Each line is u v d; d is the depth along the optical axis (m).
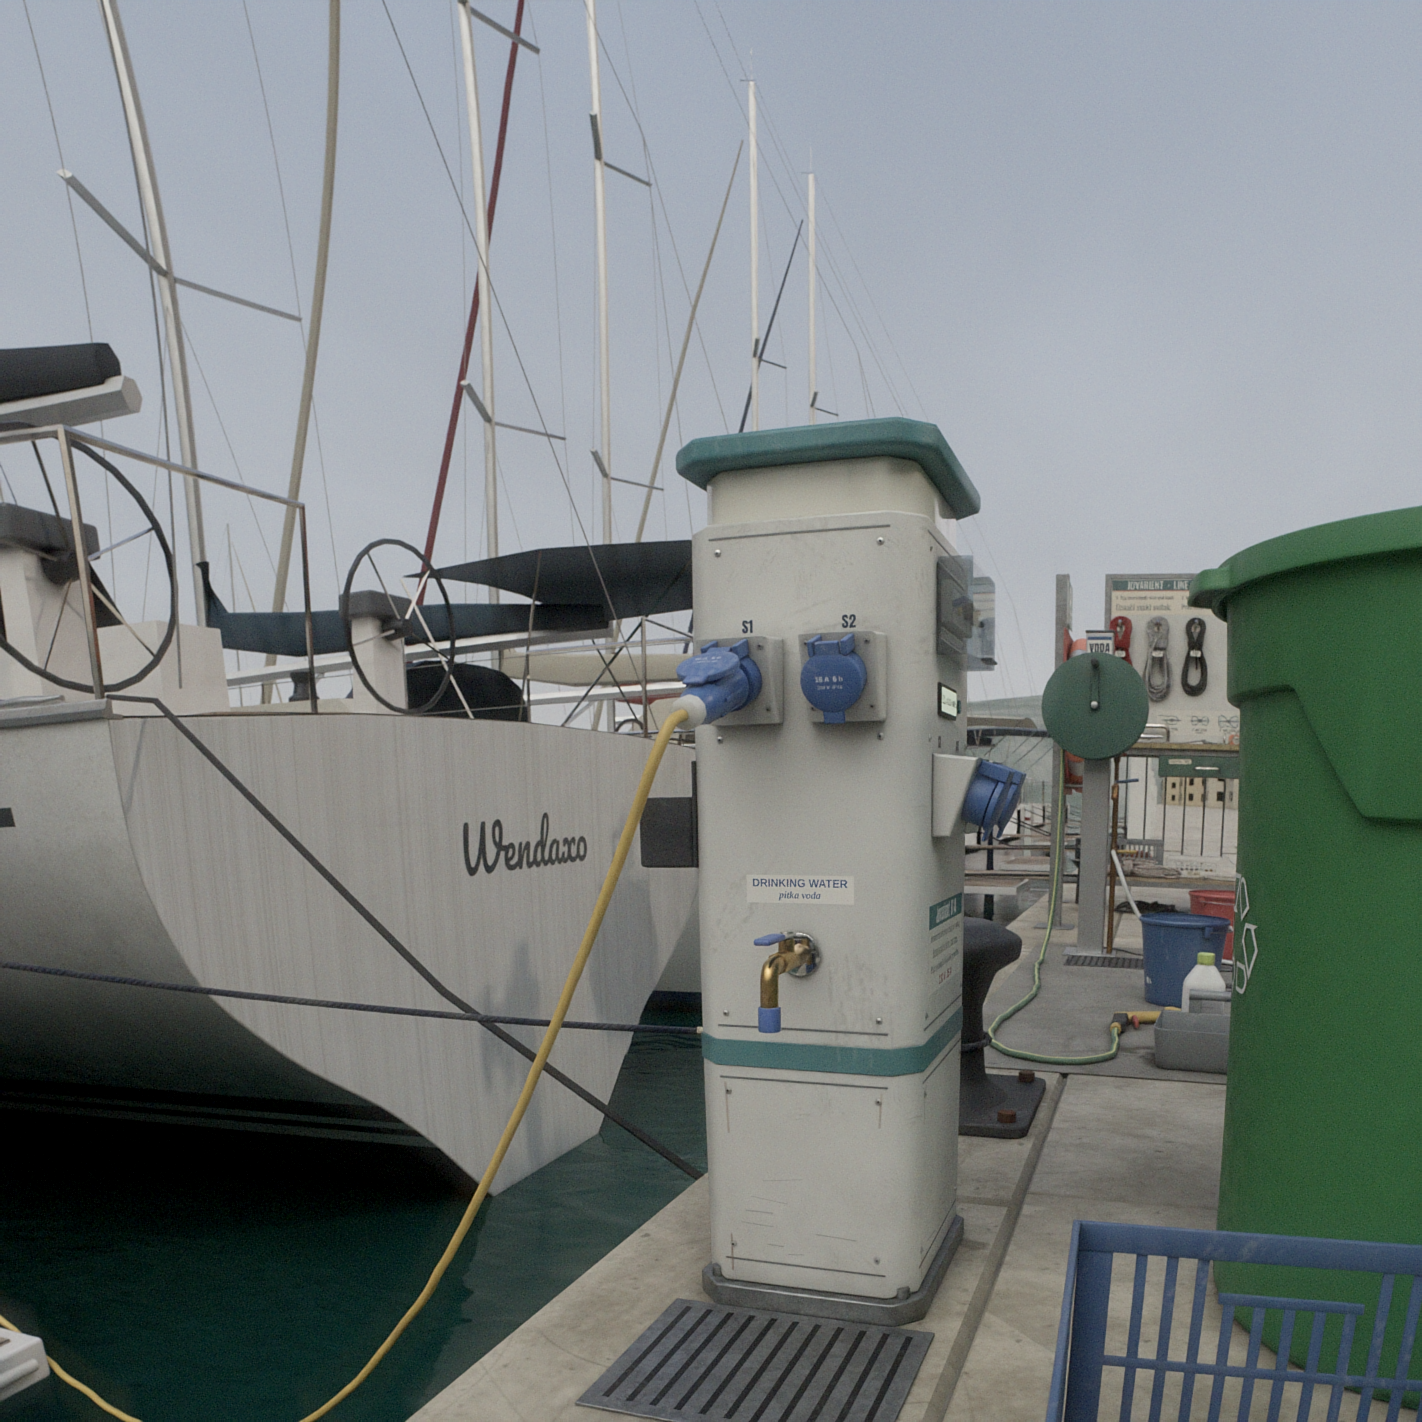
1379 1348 0.870
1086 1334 0.933
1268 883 1.087
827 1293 1.269
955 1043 1.385
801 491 1.051
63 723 2.371
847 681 1.009
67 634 3.495
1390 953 0.954
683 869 5.614
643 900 5.204
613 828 4.848
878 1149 1.203
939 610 1.104
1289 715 1.013
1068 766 4.622
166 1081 3.532
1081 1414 0.955
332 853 3.139
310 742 2.993
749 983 1.195
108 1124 4.207
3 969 2.831
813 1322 1.253
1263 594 1.003
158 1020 2.917
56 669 3.468
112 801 2.404
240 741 2.738
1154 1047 2.615
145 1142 4.313
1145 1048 2.604
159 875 2.533
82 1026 3.062
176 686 4.364
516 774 4.057
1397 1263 0.846
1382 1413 1.040
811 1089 1.207
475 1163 4.019
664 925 5.453
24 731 2.407
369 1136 3.795
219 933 2.743
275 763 2.871
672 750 5.358
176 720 2.405
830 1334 1.225
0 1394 1.662
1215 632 5.456
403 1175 4.104
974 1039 2.057
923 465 1.054
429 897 3.622
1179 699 5.603
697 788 1.181
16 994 2.930
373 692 4.952
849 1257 1.249
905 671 1.069
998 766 1.131
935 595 1.094
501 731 3.929
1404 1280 1.009
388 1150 3.894
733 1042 1.217
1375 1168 1.009
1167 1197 1.648
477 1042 3.976
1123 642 5.542
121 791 2.399
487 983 4.008
